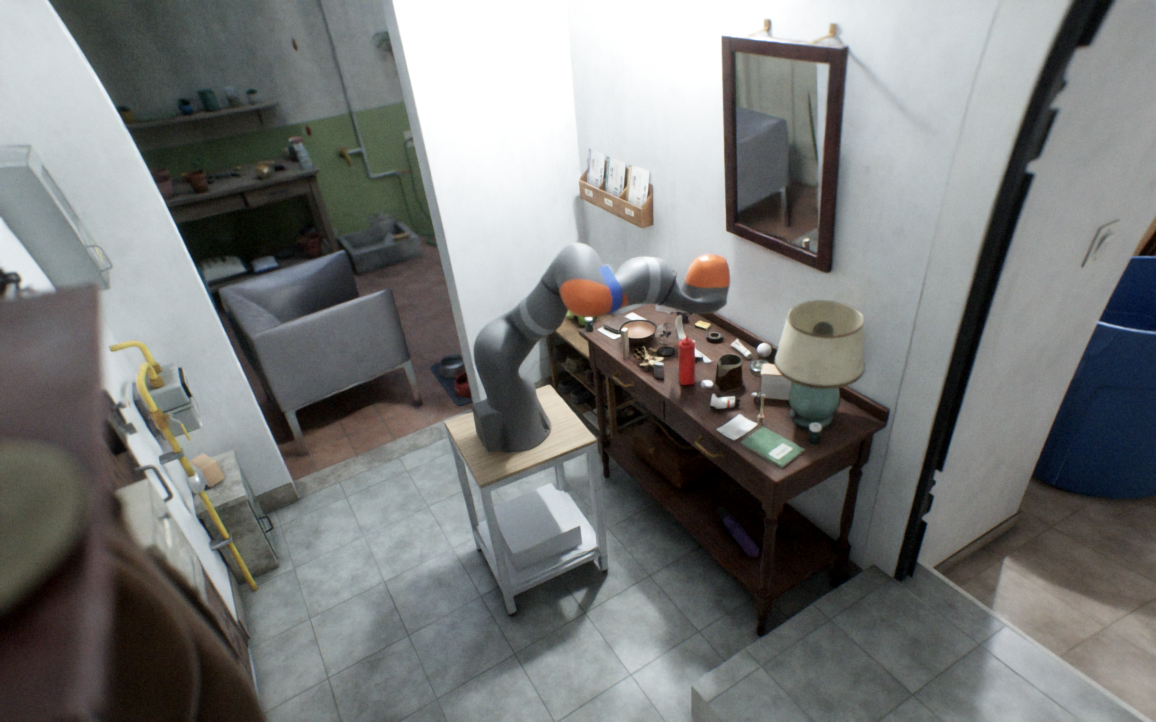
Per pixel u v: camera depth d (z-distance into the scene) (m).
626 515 2.962
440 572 2.802
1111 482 2.770
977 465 2.298
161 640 1.106
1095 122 1.654
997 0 1.483
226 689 1.239
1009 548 2.653
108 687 1.102
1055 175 1.686
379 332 3.447
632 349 2.583
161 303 2.568
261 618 2.703
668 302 1.980
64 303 0.951
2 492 0.624
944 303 1.809
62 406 0.737
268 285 3.624
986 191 1.615
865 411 2.156
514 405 2.248
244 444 2.986
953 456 2.166
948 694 2.033
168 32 4.490
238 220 5.149
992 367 2.013
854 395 2.168
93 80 2.212
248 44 4.705
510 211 3.129
